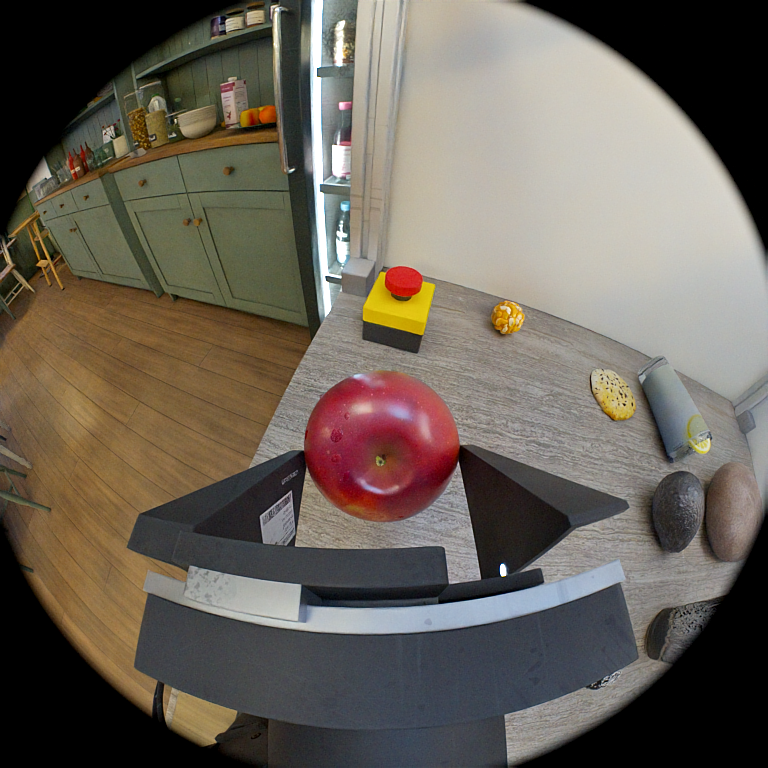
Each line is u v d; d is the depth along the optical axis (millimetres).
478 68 171
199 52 482
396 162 291
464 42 149
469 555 225
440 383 321
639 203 217
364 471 126
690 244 213
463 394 315
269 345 1301
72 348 1217
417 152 274
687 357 344
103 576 642
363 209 327
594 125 174
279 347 1298
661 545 214
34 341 1226
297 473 132
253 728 77
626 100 131
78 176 767
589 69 124
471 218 328
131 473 903
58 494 760
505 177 268
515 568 72
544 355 357
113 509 805
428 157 276
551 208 278
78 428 958
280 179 712
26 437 850
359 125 231
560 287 362
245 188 754
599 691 127
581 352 368
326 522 235
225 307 1427
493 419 301
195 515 56
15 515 605
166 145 704
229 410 1109
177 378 1169
